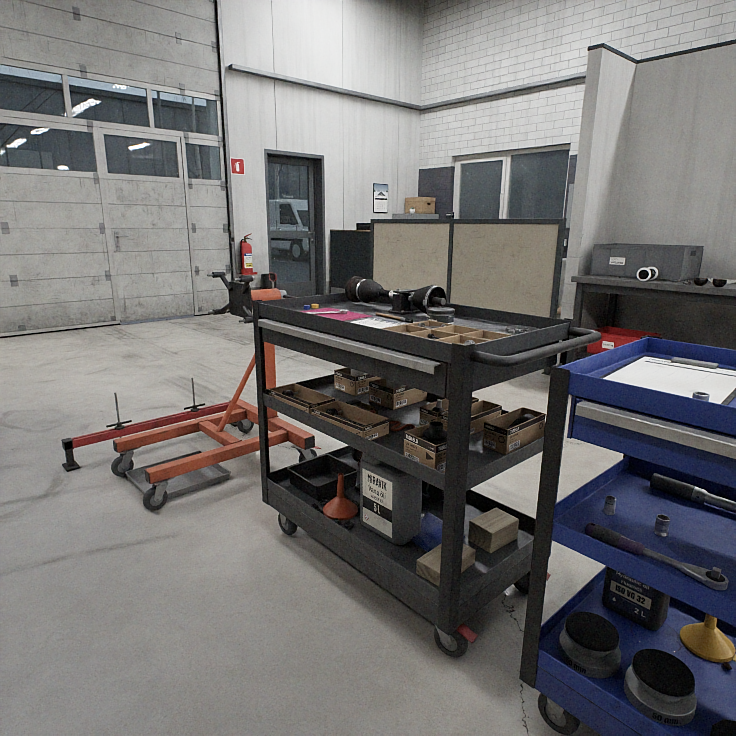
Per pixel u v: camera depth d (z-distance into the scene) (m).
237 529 2.041
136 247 6.048
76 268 5.680
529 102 7.229
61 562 1.836
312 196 7.791
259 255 7.188
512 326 1.563
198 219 6.467
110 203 5.775
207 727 1.239
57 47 5.179
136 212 5.972
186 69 6.024
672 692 1.025
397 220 5.110
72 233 5.588
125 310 6.106
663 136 3.822
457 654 1.422
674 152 3.788
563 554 1.901
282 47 6.806
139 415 3.240
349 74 7.573
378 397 1.858
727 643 1.205
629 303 4.200
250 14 6.443
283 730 1.233
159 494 2.155
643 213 4.010
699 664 1.179
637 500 1.246
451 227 4.645
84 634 1.516
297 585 1.728
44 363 4.415
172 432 2.560
